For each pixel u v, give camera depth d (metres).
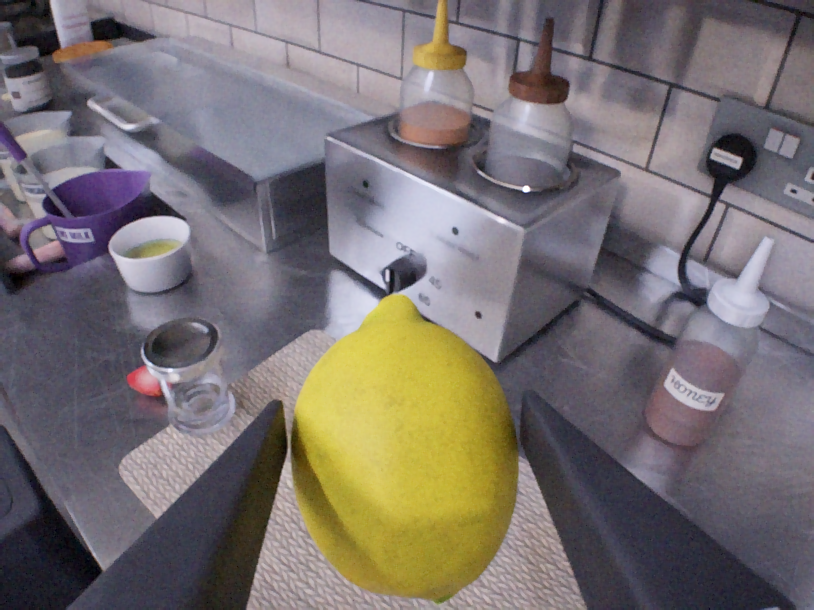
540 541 0.400
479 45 0.720
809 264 0.546
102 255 0.659
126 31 1.454
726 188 0.577
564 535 0.133
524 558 0.389
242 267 0.649
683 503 0.430
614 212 0.692
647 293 0.641
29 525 0.829
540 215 0.453
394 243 0.560
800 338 0.570
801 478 0.448
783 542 0.402
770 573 0.383
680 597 0.090
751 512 0.423
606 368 0.545
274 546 0.389
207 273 0.638
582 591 0.119
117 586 0.095
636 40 0.574
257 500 0.135
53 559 0.905
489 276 0.485
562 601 0.365
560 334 0.581
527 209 0.460
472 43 0.726
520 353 0.557
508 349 0.531
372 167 0.531
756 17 0.480
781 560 0.390
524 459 0.455
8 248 0.794
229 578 0.108
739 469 0.455
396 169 0.510
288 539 0.394
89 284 0.615
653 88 0.587
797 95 0.486
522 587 0.373
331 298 0.611
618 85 0.613
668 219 0.644
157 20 1.329
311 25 0.933
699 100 0.558
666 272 0.658
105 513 0.403
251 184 0.609
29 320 0.564
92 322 0.566
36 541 0.854
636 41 0.575
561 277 0.542
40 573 0.899
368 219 0.573
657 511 0.113
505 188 0.486
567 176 0.534
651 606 0.090
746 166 0.522
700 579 0.093
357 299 0.612
